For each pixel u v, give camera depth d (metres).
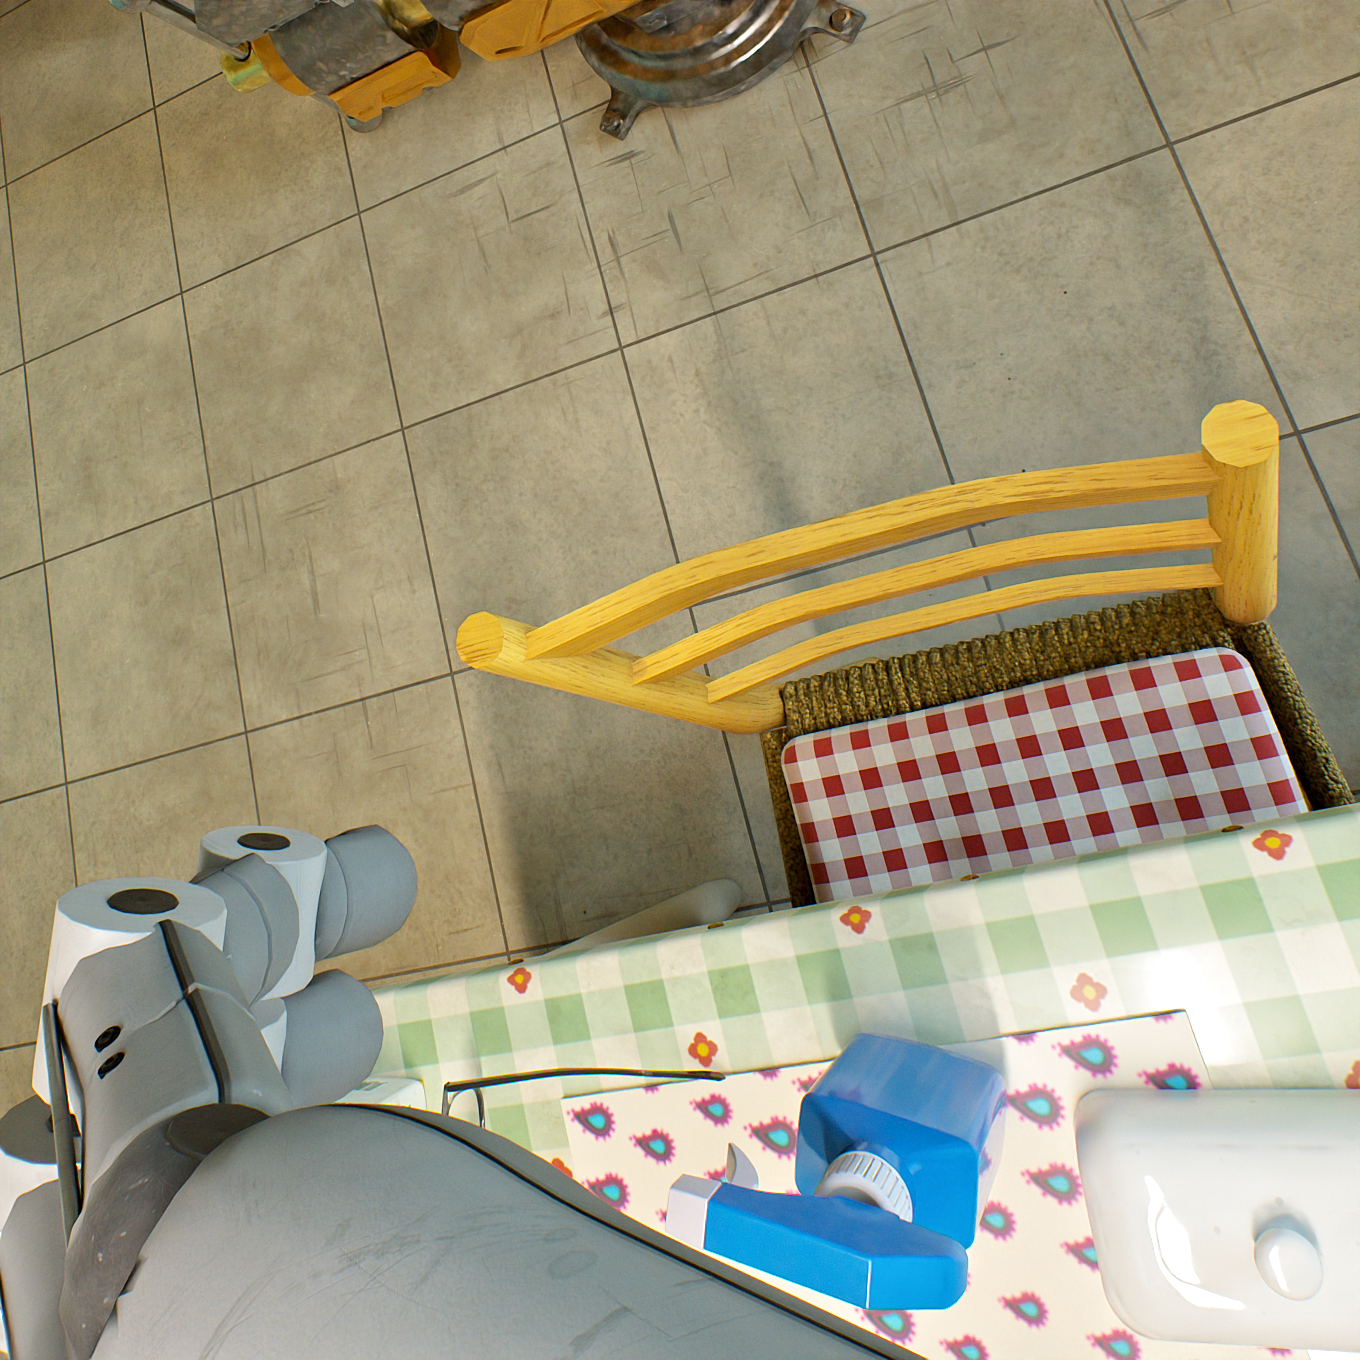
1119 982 0.610
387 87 1.615
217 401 1.899
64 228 2.117
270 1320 0.111
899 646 1.407
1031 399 1.400
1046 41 1.473
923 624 0.812
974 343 1.438
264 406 1.859
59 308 2.084
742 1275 0.112
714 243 1.602
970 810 0.895
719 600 1.505
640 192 1.662
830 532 0.598
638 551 1.562
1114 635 0.911
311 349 1.843
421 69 1.591
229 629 1.805
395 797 1.637
